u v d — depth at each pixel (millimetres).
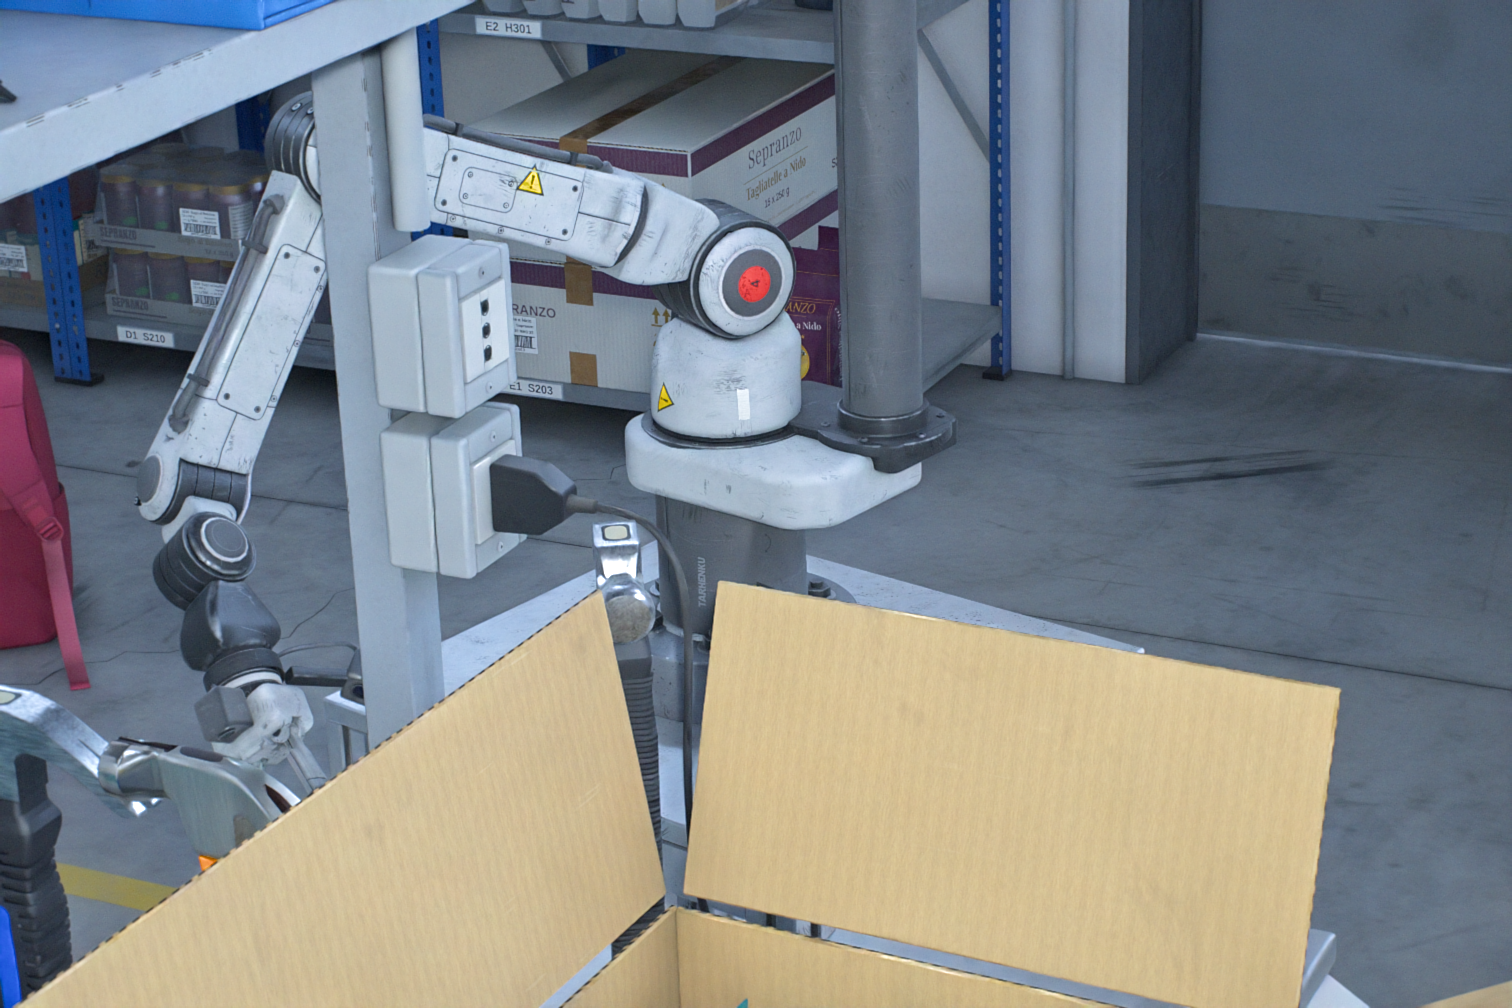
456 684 2210
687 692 1795
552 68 5631
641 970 1432
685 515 2126
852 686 1413
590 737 1402
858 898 1415
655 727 1649
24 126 1126
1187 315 5532
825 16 4839
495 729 1339
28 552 4448
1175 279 5449
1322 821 1320
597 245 2024
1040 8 5195
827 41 4690
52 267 5462
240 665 1846
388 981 1272
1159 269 5363
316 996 1232
